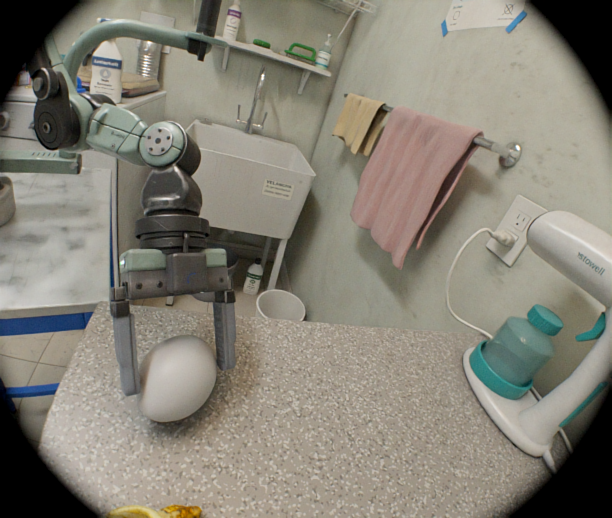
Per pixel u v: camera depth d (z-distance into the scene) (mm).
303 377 314
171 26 1282
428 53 803
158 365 212
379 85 1075
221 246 1694
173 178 222
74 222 430
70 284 329
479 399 350
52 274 331
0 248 330
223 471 213
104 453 194
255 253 2077
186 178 225
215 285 238
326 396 302
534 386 414
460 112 661
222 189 1200
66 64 344
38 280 316
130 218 1153
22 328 290
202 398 223
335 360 348
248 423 253
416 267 740
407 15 936
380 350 385
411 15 911
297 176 1220
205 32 387
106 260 384
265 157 1600
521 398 353
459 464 270
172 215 210
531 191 473
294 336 361
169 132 219
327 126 1591
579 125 394
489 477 262
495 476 264
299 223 1819
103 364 254
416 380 357
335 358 350
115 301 201
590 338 271
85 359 251
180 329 318
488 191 563
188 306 1549
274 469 226
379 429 285
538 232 314
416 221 633
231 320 251
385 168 779
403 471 252
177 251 214
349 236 1129
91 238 412
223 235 1968
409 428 295
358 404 304
